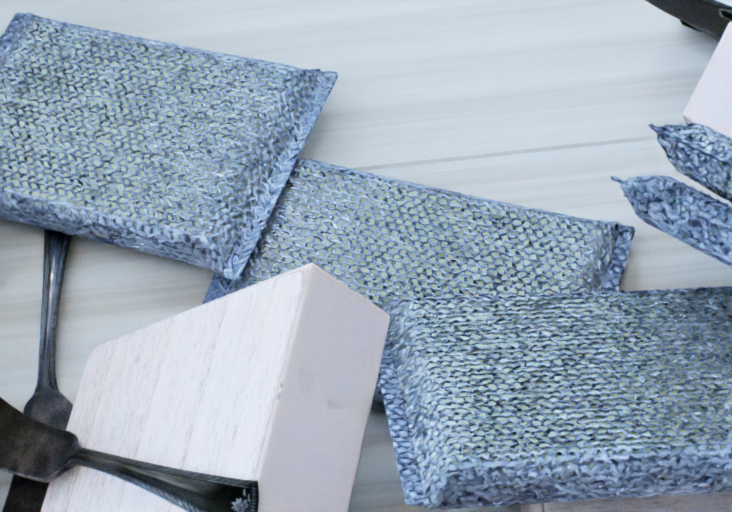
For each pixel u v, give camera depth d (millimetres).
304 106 629
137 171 613
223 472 482
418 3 673
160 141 620
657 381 502
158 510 496
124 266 618
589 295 536
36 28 658
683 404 493
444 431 481
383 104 648
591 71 651
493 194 624
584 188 623
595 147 634
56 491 542
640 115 639
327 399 495
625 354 511
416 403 496
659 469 476
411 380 505
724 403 494
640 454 475
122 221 601
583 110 641
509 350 513
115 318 607
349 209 607
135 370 545
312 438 488
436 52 659
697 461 477
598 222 599
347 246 599
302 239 601
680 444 479
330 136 642
